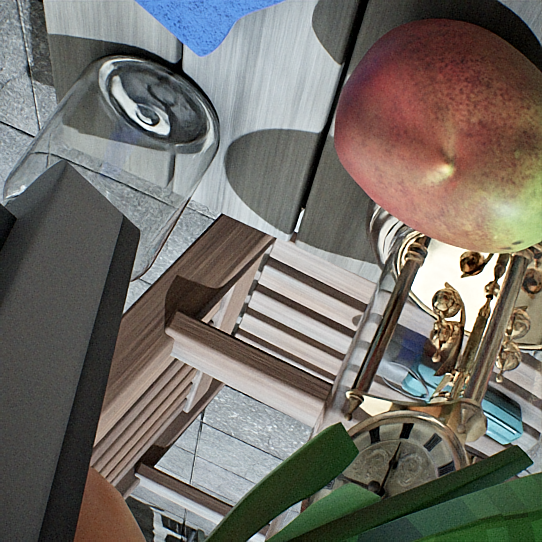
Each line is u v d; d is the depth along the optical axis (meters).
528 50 0.439
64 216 0.050
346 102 0.420
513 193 0.366
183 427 1.243
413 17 0.454
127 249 0.054
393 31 0.416
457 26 0.404
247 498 0.069
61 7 0.572
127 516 0.061
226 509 1.196
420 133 0.383
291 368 0.696
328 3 0.472
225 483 3.729
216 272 0.728
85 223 0.052
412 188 0.393
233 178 0.660
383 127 0.397
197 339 0.694
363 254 0.672
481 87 0.379
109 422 0.805
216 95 0.583
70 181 0.054
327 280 1.012
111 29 0.570
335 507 0.075
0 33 1.624
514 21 0.427
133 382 0.680
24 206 0.055
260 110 0.577
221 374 0.722
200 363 0.721
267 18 0.501
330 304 1.058
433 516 0.066
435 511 0.067
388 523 0.068
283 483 0.070
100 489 0.061
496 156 0.368
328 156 0.588
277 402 0.722
